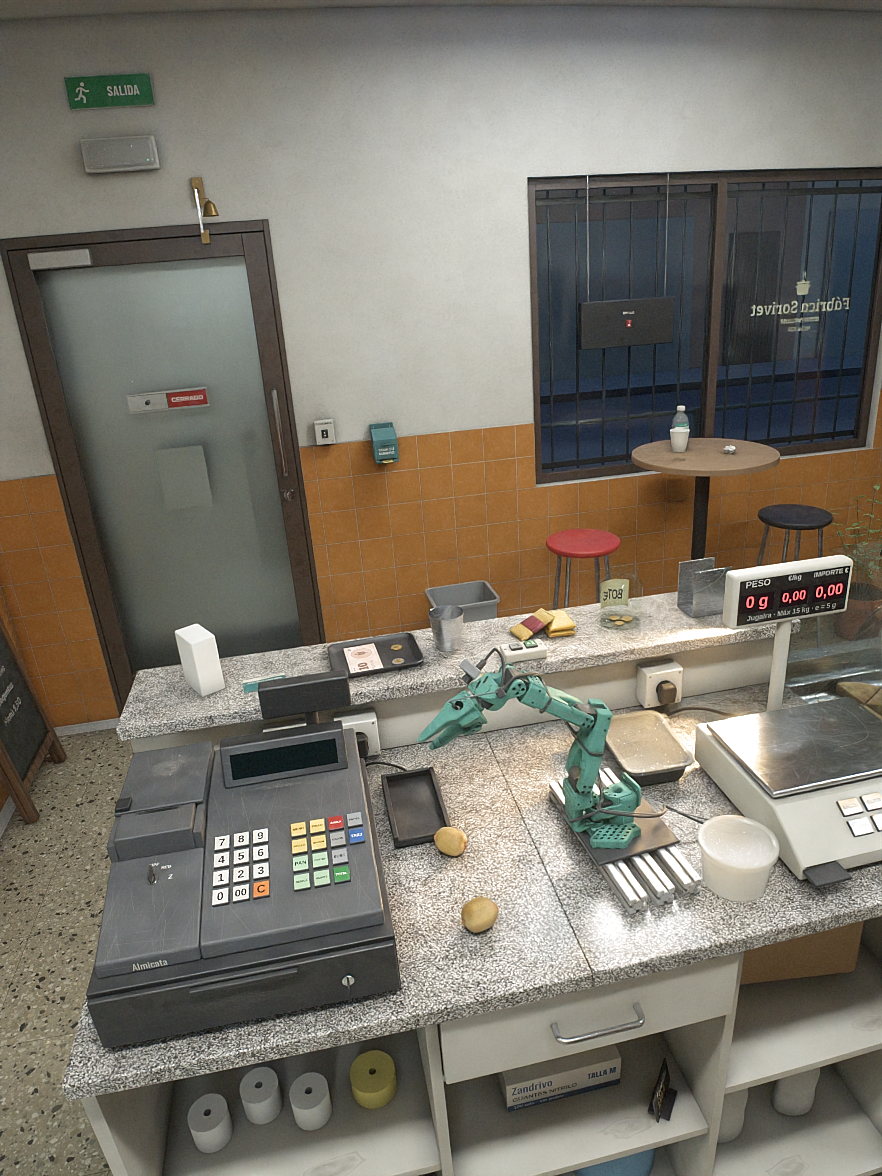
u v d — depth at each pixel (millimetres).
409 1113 1260
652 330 3316
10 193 2676
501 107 2896
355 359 3132
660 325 3315
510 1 2728
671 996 1105
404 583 3530
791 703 1635
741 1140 1535
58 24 2523
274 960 971
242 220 2862
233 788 1194
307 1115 1226
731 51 2981
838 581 1341
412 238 3006
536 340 3294
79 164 2688
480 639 1639
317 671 1552
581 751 1198
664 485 3615
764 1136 1539
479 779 1465
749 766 1269
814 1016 1370
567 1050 1103
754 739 1339
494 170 2974
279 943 989
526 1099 1342
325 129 2806
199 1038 982
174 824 1091
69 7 2440
